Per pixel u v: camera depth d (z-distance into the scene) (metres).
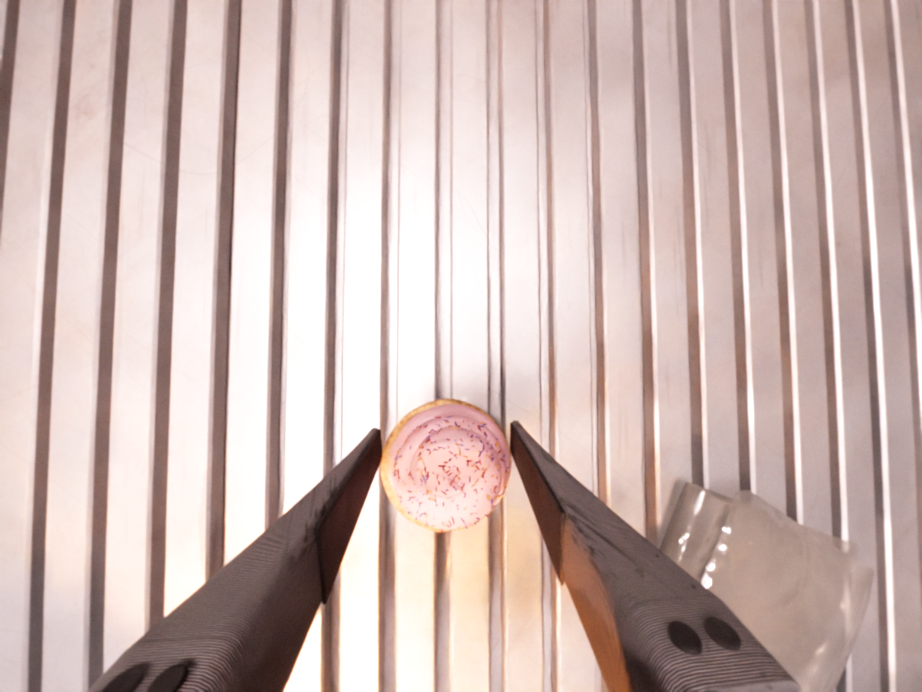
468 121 0.178
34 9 0.165
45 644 0.153
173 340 0.163
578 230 0.180
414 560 0.166
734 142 0.192
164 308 0.168
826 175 0.193
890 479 0.186
